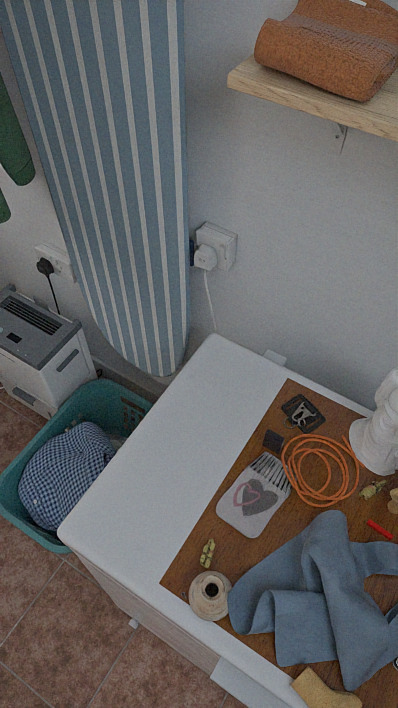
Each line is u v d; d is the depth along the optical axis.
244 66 0.628
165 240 1.106
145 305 1.359
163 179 0.972
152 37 0.764
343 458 0.983
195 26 0.810
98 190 1.110
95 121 0.961
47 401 1.750
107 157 1.015
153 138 0.910
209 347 1.146
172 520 0.918
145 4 0.731
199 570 0.867
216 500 0.938
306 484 0.951
